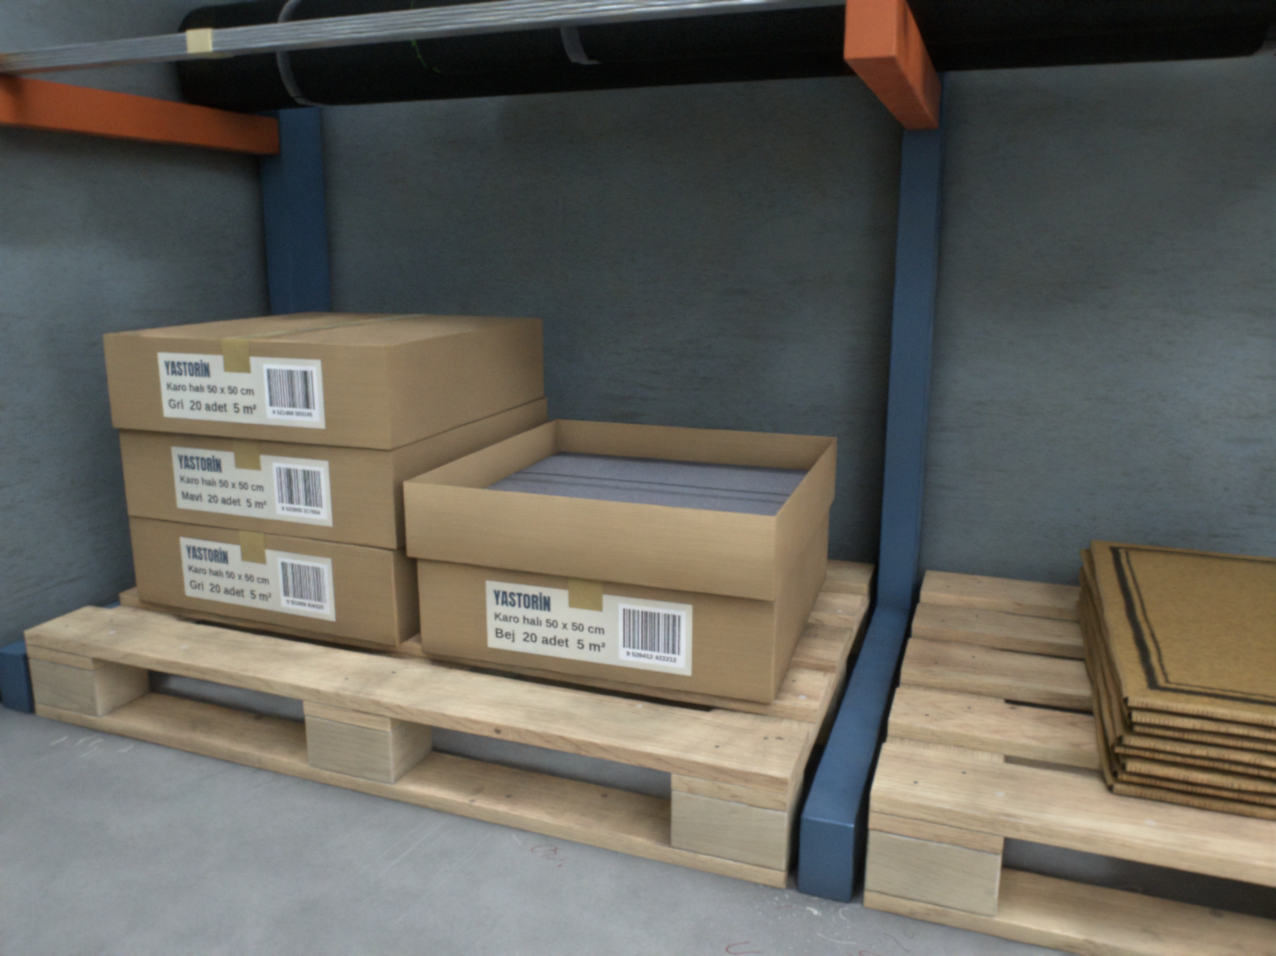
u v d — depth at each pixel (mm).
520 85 1616
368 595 1455
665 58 1352
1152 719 1027
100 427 1727
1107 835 990
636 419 1987
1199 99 1539
